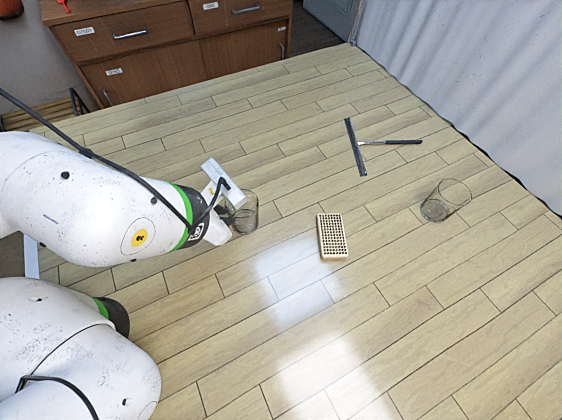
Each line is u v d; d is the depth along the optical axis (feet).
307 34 8.808
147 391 1.107
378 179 2.537
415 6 2.789
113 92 4.694
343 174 2.560
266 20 4.898
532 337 1.859
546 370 1.759
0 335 1.058
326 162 2.632
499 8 2.200
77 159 0.904
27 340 1.055
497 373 1.744
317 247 2.171
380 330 1.863
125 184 0.873
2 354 1.027
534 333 1.872
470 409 1.644
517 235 2.263
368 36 3.513
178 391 1.661
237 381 1.694
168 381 1.686
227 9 4.424
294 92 3.176
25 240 2.162
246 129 2.844
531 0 2.003
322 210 2.350
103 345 1.133
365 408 1.636
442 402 1.659
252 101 3.077
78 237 0.748
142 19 4.007
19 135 0.951
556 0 1.901
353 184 2.502
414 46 2.965
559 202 2.329
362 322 1.887
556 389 1.706
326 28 9.030
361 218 2.317
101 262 0.823
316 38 8.693
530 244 2.222
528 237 2.255
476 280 2.057
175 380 1.690
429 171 2.600
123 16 3.877
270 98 3.111
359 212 2.347
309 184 2.491
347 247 2.176
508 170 2.607
